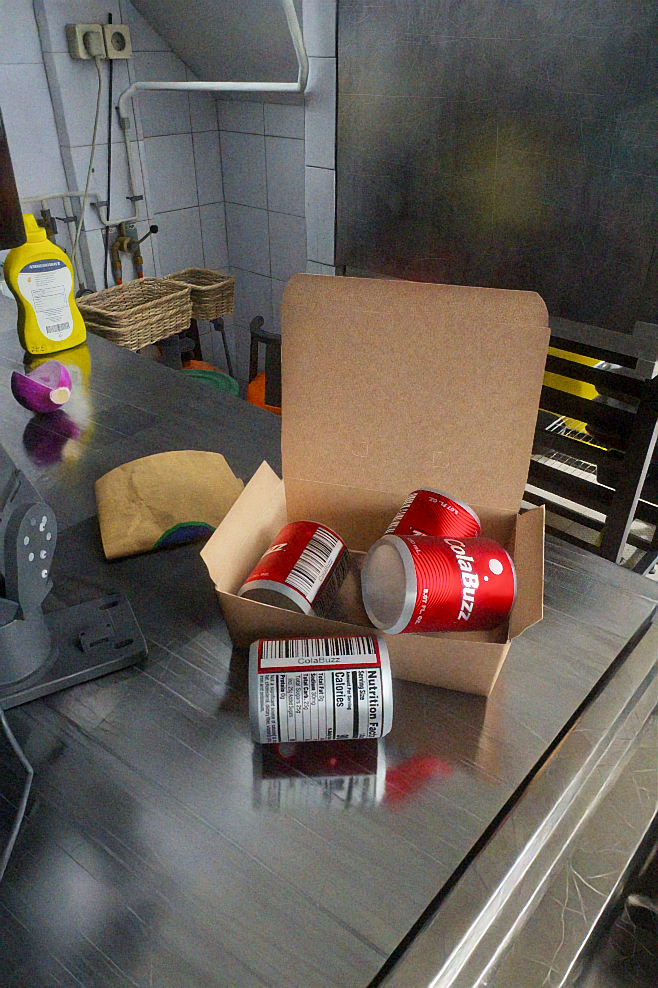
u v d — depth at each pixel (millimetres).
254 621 510
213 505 655
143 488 643
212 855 401
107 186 1831
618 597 588
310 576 516
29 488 467
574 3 978
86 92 1702
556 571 616
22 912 374
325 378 575
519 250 1182
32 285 985
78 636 532
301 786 438
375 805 427
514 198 1151
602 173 1044
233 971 351
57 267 998
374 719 433
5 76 1603
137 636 532
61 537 656
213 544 515
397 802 429
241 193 2116
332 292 531
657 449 1822
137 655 520
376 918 372
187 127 1995
